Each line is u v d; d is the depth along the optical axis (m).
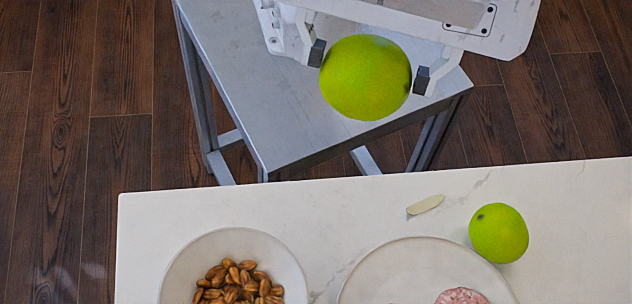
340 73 0.460
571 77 2.041
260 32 1.134
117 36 2.016
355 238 0.757
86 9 2.061
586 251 0.765
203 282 0.681
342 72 0.459
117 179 1.779
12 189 1.746
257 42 1.123
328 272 0.735
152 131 1.859
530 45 2.094
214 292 0.678
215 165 1.661
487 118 1.947
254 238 0.687
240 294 0.692
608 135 1.942
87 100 1.897
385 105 0.464
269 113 1.054
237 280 0.687
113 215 1.727
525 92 2.002
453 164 1.863
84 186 1.763
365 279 0.718
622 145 1.928
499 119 1.947
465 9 0.303
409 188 0.792
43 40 1.993
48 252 1.667
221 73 1.087
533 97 1.994
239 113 1.051
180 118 1.885
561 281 0.745
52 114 1.867
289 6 1.037
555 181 0.809
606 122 1.965
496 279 0.723
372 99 0.458
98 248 1.680
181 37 1.272
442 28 0.433
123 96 1.910
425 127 1.252
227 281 0.689
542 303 0.731
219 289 0.689
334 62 0.467
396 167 1.847
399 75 0.463
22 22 2.022
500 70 2.038
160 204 0.763
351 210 0.774
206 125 1.574
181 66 1.975
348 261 0.742
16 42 1.983
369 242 0.755
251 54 1.110
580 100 1.999
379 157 1.860
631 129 1.958
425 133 1.262
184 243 0.741
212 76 1.128
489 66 2.043
